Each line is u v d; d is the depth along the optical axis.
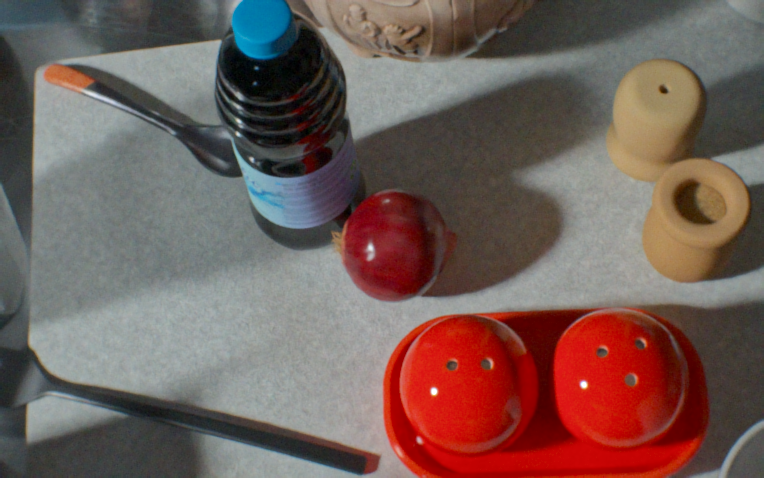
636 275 0.598
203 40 0.677
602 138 0.633
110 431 0.578
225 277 0.610
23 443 0.580
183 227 0.623
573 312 0.570
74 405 0.584
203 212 0.627
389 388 0.559
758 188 0.616
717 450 0.558
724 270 0.597
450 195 0.623
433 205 0.581
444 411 0.512
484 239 0.611
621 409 0.508
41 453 0.575
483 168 0.629
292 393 0.581
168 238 0.621
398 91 0.653
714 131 0.632
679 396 0.517
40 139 0.651
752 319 0.585
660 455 0.545
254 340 0.594
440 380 0.513
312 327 0.595
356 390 0.580
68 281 0.613
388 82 0.655
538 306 0.594
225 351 0.592
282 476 0.564
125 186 0.636
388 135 0.641
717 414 0.565
